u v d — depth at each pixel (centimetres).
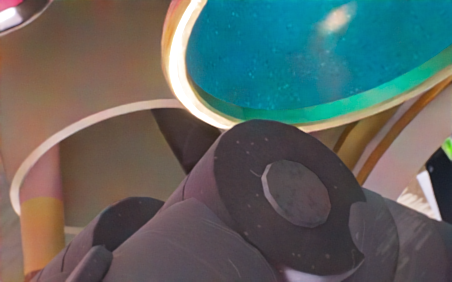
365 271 12.4
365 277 12.4
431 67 20.5
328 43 20.9
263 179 12.3
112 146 45.8
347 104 20.7
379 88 20.8
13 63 40.0
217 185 12.0
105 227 13.9
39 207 39.2
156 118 41.6
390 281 12.5
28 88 39.2
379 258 12.5
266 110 20.3
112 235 13.9
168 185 44.6
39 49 39.5
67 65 38.8
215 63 19.7
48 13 39.9
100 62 38.7
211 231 11.7
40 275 14.7
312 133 47.1
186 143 40.4
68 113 38.0
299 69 20.7
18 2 33.7
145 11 40.3
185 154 40.3
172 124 40.9
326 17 21.0
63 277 13.7
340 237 12.4
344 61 20.9
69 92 38.3
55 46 39.3
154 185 44.8
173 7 16.9
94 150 45.7
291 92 20.6
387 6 20.8
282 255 11.8
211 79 19.5
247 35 20.4
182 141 40.5
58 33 39.5
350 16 21.0
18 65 39.8
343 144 32.9
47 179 39.7
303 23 20.9
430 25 20.6
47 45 39.4
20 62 39.8
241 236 11.8
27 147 38.6
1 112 40.3
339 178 12.9
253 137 12.6
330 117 20.6
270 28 20.7
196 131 40.4
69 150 45.3
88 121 37.8
